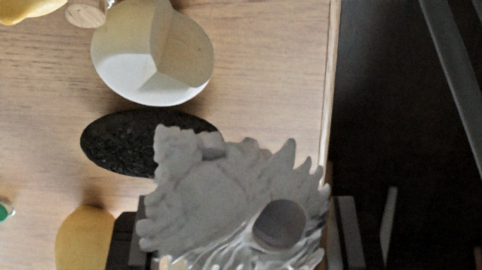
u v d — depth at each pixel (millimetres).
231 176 233
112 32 448
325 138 565
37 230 813
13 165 694
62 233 712
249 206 235
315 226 254
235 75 518
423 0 756
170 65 454
